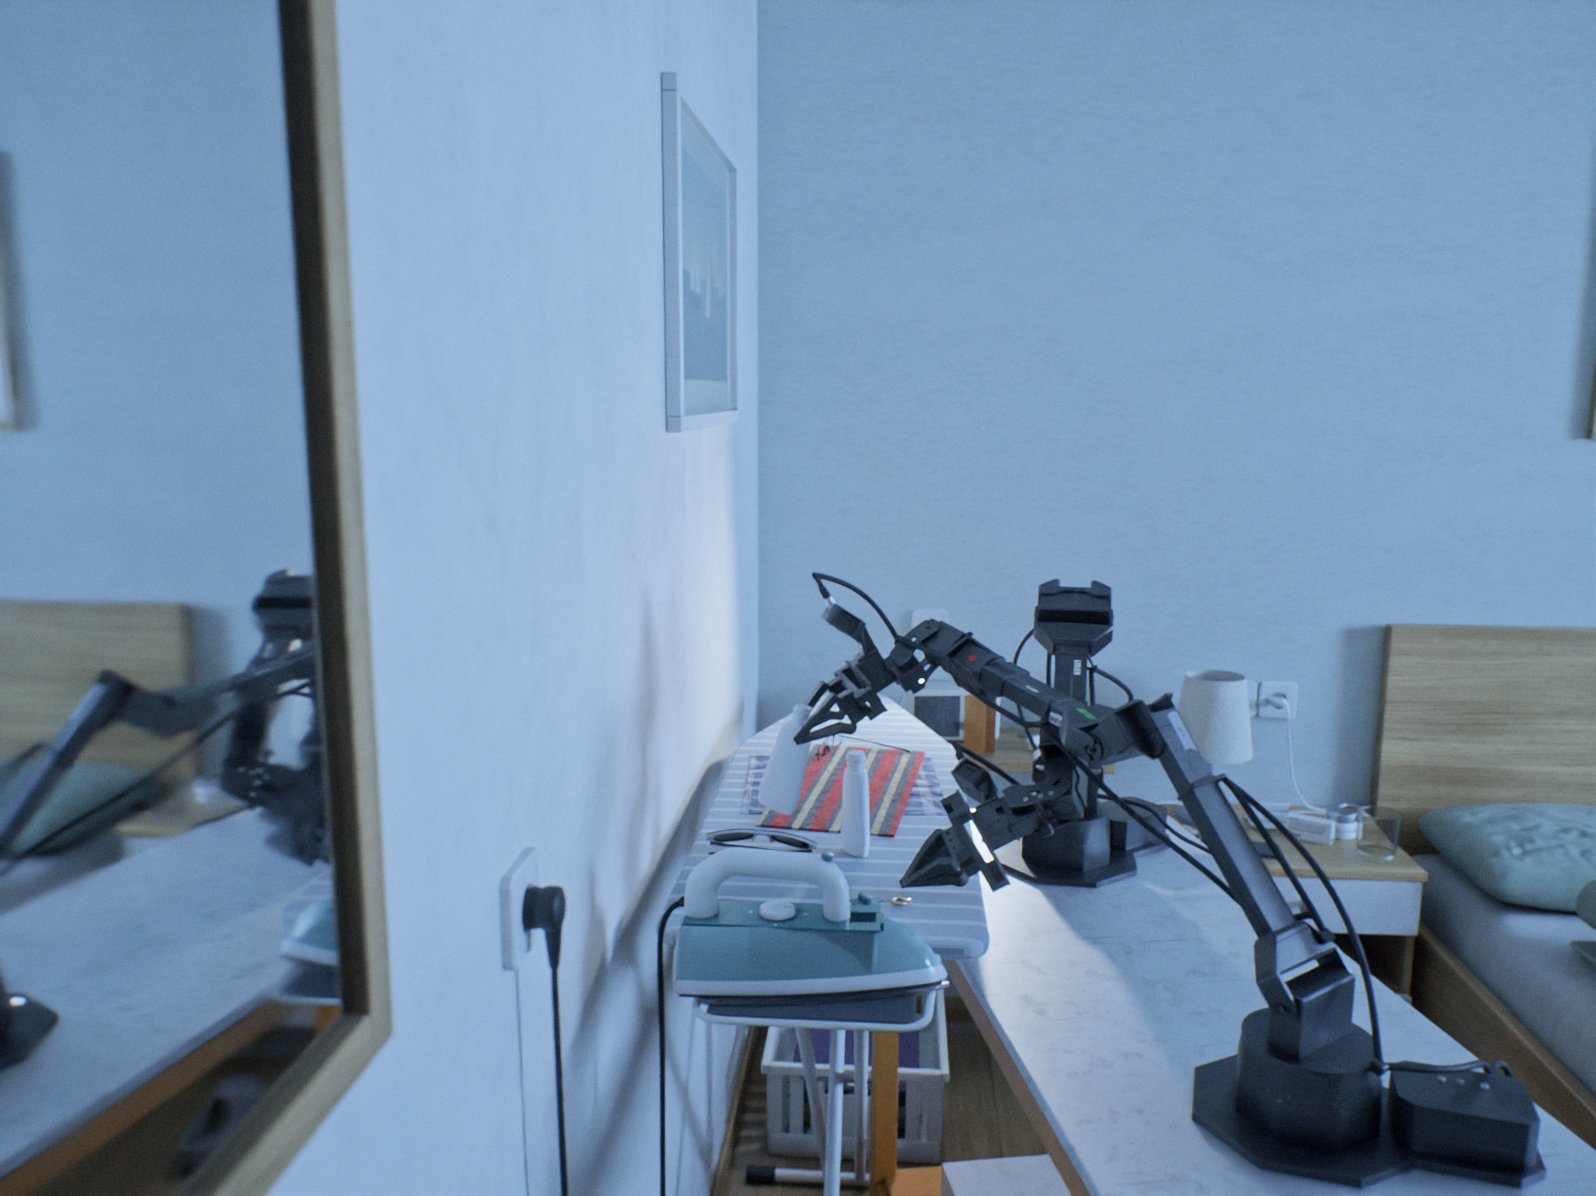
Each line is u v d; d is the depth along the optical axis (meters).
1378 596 2.717
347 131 0.702
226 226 0.556
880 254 2.684
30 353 0.432
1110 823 1.870
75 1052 0.462
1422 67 2.530
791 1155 2.428
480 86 0.920
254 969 0.591
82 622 0.462
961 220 2.658
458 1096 0.911
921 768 1.997
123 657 0.487
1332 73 2.547
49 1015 0.447
